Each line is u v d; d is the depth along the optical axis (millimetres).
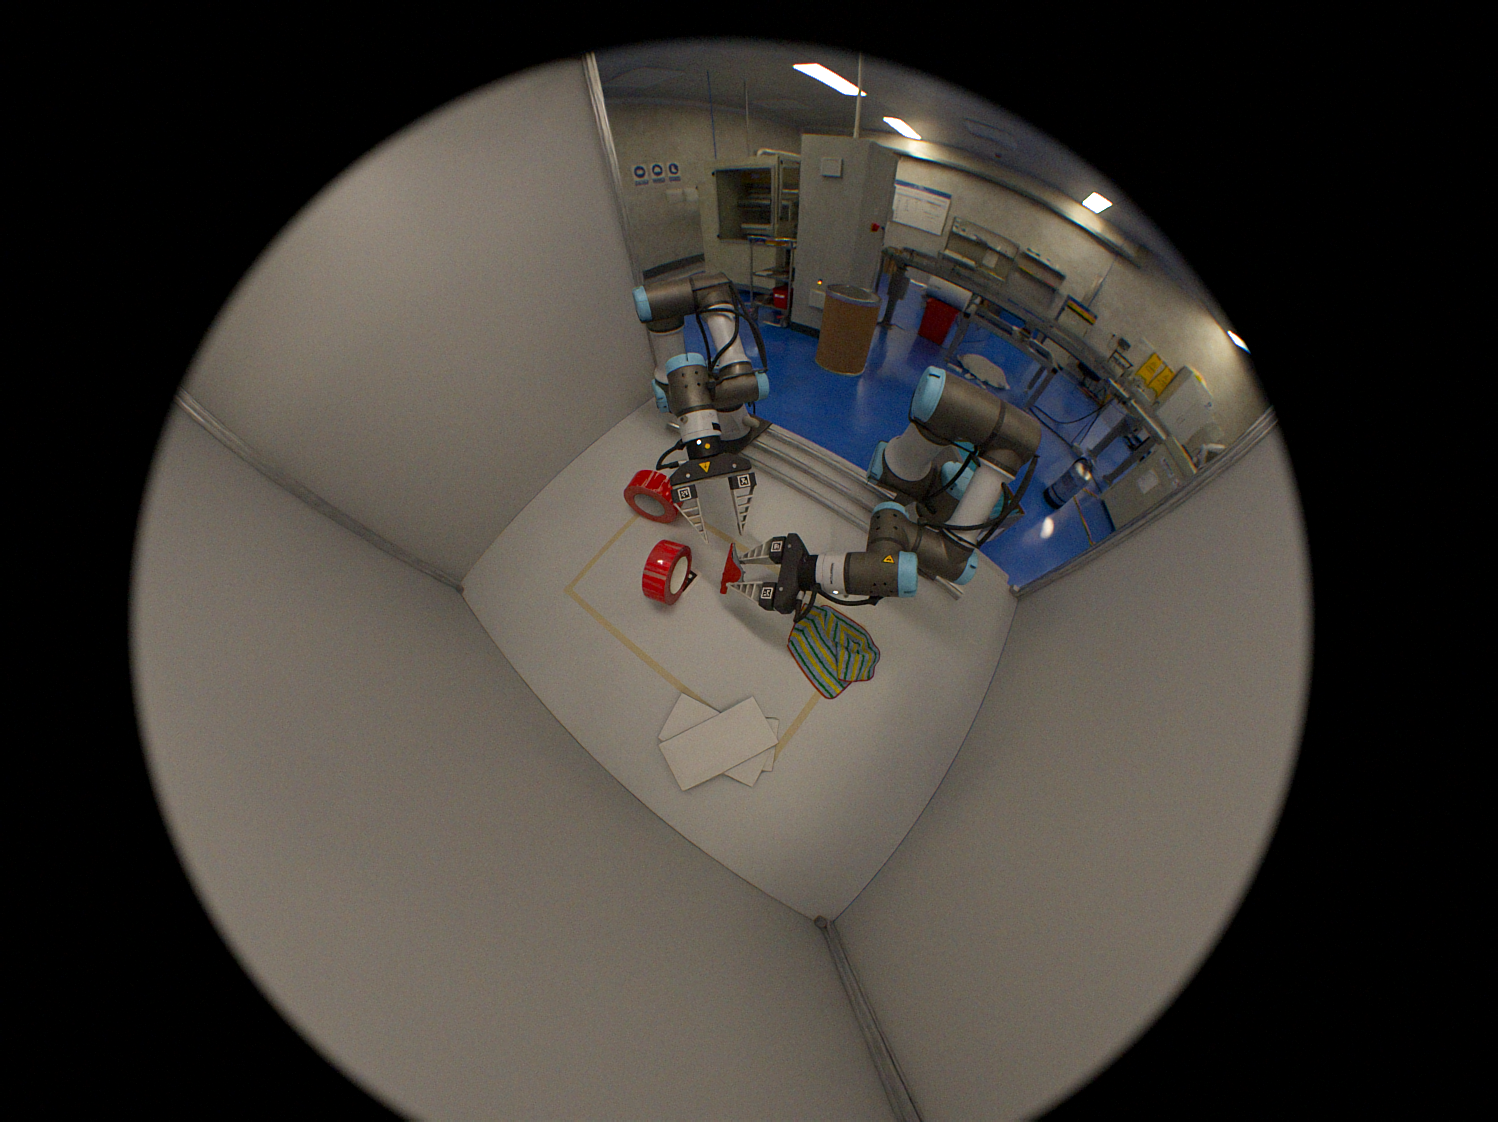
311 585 197
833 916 442
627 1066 72
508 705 479
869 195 744
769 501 713
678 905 312
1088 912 92
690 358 355
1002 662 548
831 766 539
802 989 233
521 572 704
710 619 637
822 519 691
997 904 203
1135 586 233
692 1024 135
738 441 746
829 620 603
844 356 1738
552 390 596
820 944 364
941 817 432
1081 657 316
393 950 58
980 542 344
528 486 737
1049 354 1391
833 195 816
